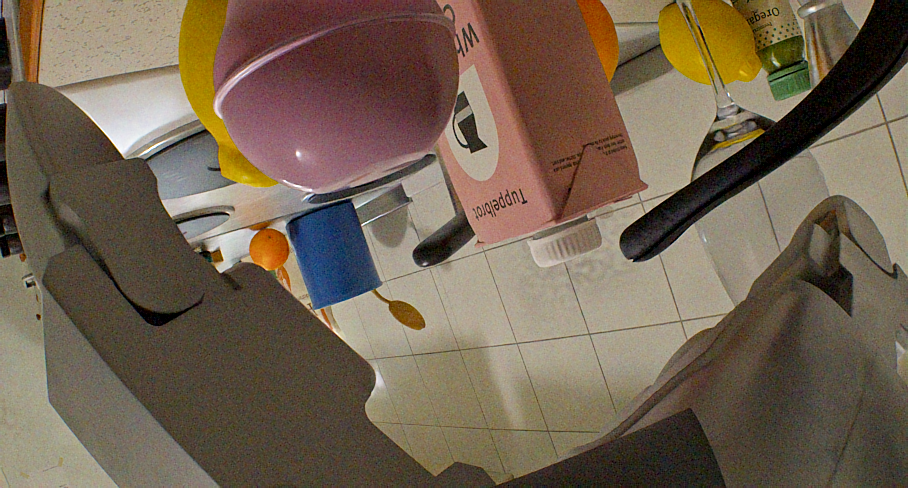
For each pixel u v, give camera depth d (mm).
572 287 841
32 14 164
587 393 871
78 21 182
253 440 59
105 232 68
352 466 62
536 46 205
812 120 120
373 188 913
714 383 61
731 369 62
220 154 174
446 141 241
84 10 178
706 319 697
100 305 61
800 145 124
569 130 206
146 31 213
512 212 217
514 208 215
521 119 199
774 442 53
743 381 59
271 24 96
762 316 71
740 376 60
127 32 207
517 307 933
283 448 60
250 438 59
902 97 476
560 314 871
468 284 1005
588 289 821
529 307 914
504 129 206
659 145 687
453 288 1037
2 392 2270
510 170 210
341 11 96
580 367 868
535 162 199
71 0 168
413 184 984
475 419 1092
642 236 149
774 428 55
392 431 1339
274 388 65
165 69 259
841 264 97
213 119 165
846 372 64
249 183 176
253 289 73
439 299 1075
